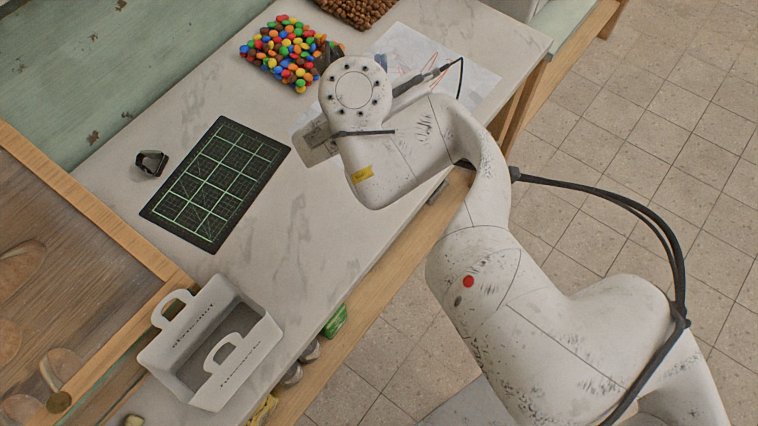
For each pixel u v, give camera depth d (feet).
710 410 1.158
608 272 5.975
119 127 3.482
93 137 3.353
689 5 7.879
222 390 2.528
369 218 3.158
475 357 1.258
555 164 6.633
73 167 3.358
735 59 7.395
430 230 5.504
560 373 1.085
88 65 3.034
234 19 3.797
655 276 5.950
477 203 1.373
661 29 7.665
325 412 5.312
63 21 2.768
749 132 6.834
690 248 6.103
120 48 3.145
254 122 3.486
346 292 2.953
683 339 1.133
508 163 6.644
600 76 7.276
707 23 7.710
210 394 2.422
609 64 7.373
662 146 6.745
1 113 2.774
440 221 5.551
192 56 3.661
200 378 2.742
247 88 3.617
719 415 1.157
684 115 6.965
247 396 2.699
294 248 3.072
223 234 3.107
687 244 6.126
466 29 3.856
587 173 6.570
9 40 2.600
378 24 3.884
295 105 3.548
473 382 3.155
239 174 3.294
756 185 6.477
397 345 5.613
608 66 7.356
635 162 6.639
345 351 4.939
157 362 2.532
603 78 7.260
